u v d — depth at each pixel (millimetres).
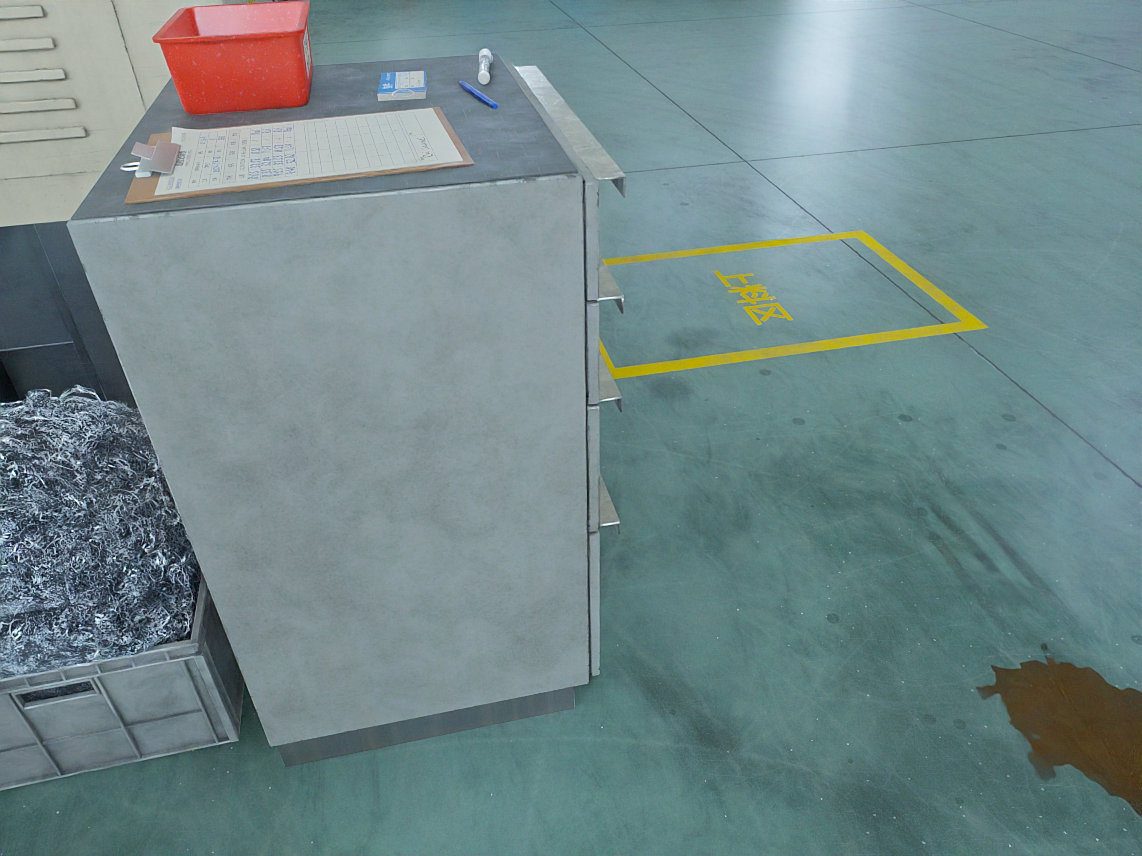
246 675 1132
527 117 997
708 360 2224
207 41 979
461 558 1097
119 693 1200
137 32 1320
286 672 1145
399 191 809
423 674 1209
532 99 1112
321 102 1069
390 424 955
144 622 1142
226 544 1000
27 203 1425
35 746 1213
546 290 903
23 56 1302
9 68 1307
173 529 1254
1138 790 1221
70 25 1293
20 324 1562
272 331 860
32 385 1634
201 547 995
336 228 814
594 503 1099
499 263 873
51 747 1228
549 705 1332
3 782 1245
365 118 992
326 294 850
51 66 1318
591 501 1096
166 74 1362
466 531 1072
